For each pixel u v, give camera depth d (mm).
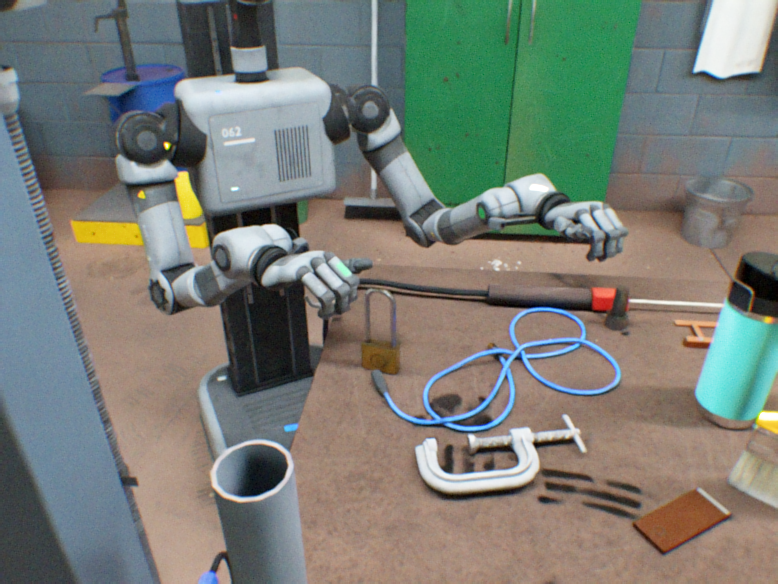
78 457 457
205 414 1679
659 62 2938
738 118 3025
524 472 694
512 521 662
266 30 1321
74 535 457
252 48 1188
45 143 3521
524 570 614
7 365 378
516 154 2773
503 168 2812
